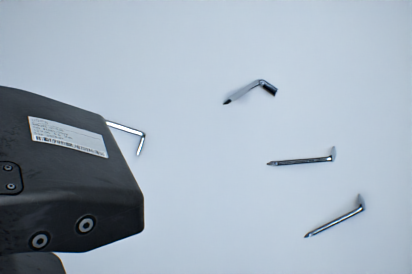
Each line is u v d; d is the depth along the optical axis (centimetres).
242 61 70.4
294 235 70.1
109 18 70.5
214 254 70.1
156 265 70.1
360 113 70.3
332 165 70.2
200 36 70.5
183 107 70.3
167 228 70.1
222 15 70.5
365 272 70.0
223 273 70.0
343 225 70.1
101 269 70.1
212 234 70.1
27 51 70.5
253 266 70.0
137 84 70.4
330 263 70.0
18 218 40.9
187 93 70.4
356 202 70.1
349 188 70.2
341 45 70.4
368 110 70.3
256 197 70.2
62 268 50.7
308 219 70.1
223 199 70.2
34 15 70.5
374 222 70.1
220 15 70.5
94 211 42.6
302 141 70.3
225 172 70.2
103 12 70.5
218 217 70.1
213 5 70.5
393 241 70.1
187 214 70.1
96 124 47.0
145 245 70.1
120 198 43.1
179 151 70.3
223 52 70.4
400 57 70.4
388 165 70.2
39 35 70.5
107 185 43.0
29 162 42.4
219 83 70.4
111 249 70.1
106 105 70.4
